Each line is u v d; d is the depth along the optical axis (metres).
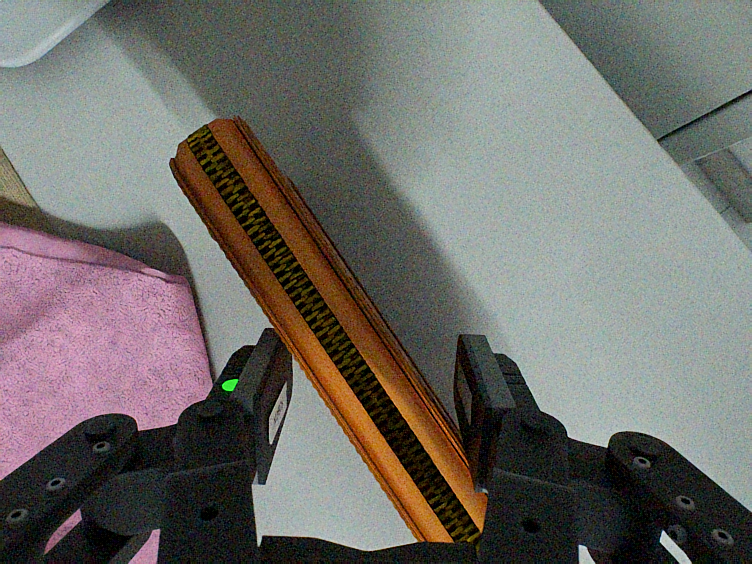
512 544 0.063
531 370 0.217
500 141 0.220
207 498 0.069
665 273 0.219
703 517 0.075
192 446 0.087
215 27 0.221
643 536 0.088
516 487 0.073
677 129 0.263
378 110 0.220
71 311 0.198
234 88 0.220
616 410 0.217
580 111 0.221
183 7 0.221
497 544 0.063
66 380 0.202
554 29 0.222
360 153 0.219
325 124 0.220
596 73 0.221
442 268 0.218
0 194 0.217
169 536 0.063
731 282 0.219
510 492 0.072
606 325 0.218
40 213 0.217
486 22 0.221
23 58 0.202
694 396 0.218
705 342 0.218
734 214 1.128
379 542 0.215
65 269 0.205
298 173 0.219
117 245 0.218
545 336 0.218
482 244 0.219
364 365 0.115
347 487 0.215
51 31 0.202
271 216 0.117
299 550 0.070
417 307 0.218
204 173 0.117
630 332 0.218
